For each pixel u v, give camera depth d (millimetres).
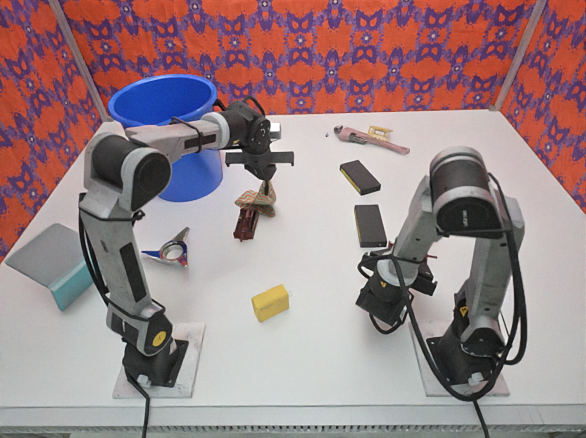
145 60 1210
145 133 460
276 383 656
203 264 858
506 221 396
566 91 990
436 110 1334
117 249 464
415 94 1290
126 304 528
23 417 633
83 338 732
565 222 914
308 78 1250
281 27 1134
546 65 1067
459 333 564
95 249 483
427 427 618
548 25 1055
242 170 1115
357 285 801
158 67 1226
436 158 429
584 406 615
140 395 637
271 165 774
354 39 1158
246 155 711
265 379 662
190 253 883
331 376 662
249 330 732
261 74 1241
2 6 901
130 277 502
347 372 666
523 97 1178
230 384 658
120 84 1270
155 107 1027
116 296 533
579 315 731
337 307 763
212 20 1120
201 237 920
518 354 432
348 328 728
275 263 852
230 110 598
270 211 977
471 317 536
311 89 1279
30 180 984
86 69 1225
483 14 1104
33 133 999
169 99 1029
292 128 1281
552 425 606
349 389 644
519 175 1052
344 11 1100
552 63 1042
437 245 875
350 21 1120
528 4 1084
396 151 1159
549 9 1050
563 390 631
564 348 684
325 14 1106
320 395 639
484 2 1081
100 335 736
